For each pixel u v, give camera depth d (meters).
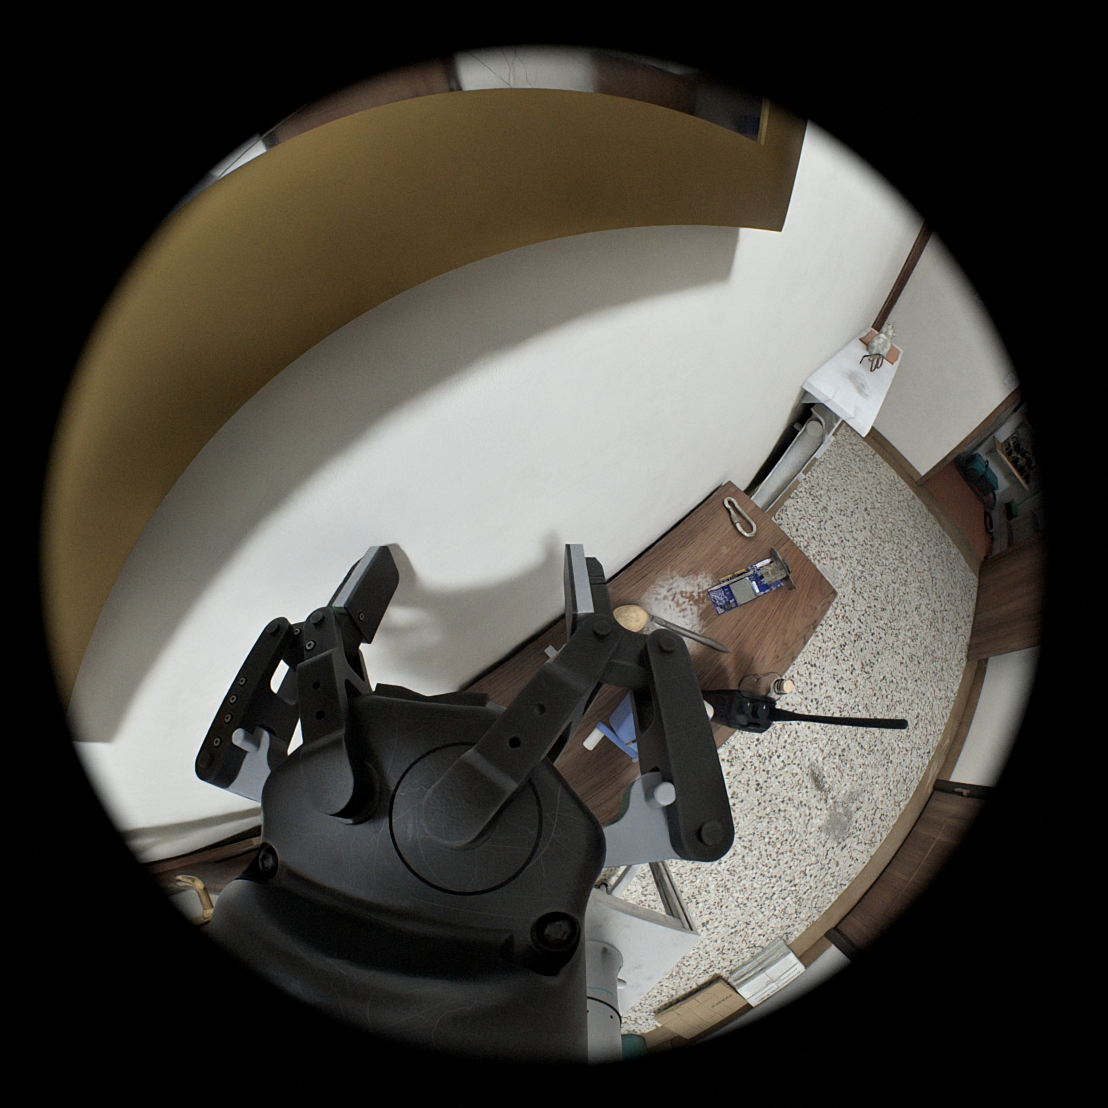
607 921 0.334
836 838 0.600
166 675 0.069
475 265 0.061
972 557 0.864
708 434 0.273
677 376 0.162
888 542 1.086
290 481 0.075
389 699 0.064
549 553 0.248
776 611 0.384
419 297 0.060
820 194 0.066
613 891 0.647
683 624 0.402
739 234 0.085
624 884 0.654
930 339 0.617
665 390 0.167
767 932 0.473
